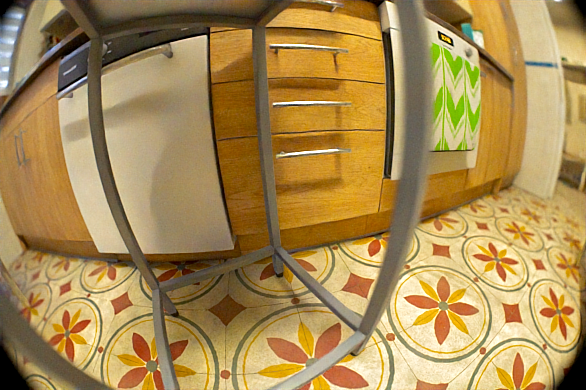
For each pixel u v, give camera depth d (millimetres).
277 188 528
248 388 231
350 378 246
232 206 518
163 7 191
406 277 502
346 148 530
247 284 540
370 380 231
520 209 665
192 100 396
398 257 184
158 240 491
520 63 572
